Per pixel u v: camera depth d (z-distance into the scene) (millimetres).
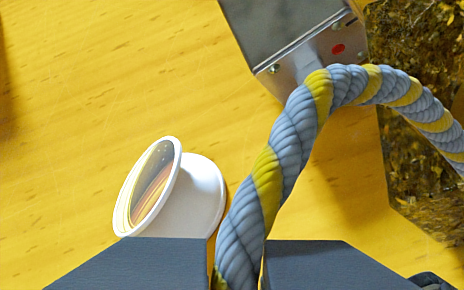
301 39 493
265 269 140
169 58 555
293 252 141
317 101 152
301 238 496
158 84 553
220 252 139
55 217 549
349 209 492
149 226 513
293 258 139
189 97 543
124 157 546
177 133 539
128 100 556
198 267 135
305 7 496
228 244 139
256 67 495
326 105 153
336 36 496
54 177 557
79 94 569
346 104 163
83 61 575
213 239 513
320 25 491
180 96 545
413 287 132
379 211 487
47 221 550
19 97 582
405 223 481
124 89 559
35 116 574
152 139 543
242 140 524
